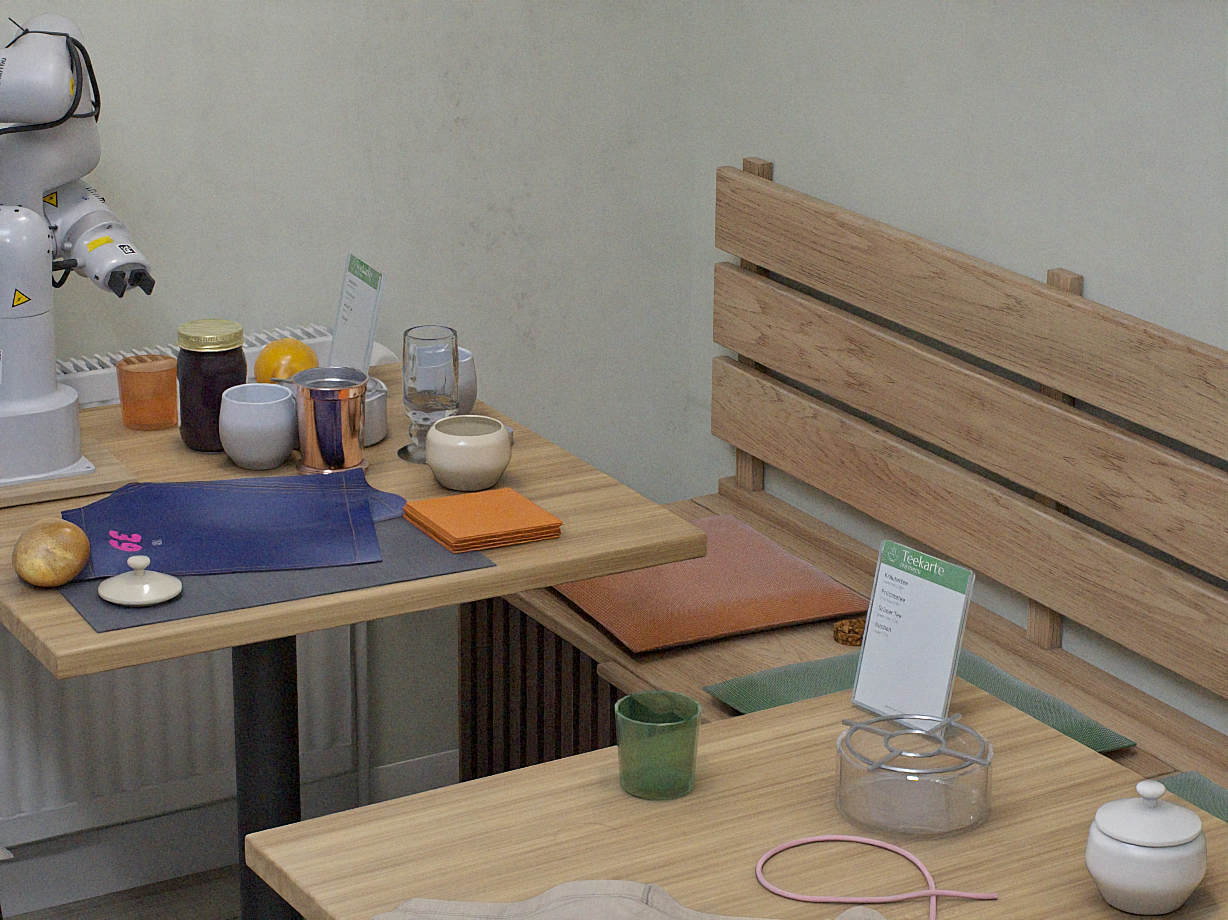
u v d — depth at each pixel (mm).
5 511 3126
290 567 2966
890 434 3706
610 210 4027
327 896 2302
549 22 3898
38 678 3692
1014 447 3461
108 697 3743
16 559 2898
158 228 3701
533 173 3950
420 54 3817
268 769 3280
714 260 4064
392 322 3906
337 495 3140
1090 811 2459
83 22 3577
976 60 3488
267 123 3736
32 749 3710
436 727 4121
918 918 2276
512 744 3841
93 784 3773
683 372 4163
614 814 2445
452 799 2469
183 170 3696
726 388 3997
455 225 3913
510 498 3131
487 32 3856
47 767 3733
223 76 3688
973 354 3503
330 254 3832
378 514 3112
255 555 2982
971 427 3528
